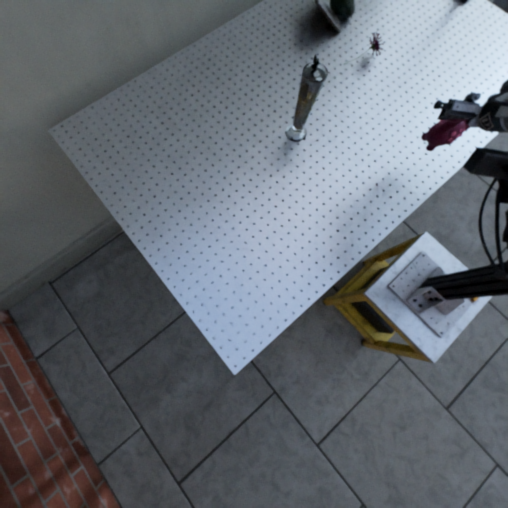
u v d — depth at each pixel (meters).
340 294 1.155
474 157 0.346
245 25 0.799
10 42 0.591
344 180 0.656
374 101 0.723
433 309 0.871
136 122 0.700
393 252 1.133
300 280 0.587
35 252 1.165
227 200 0.639
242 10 0.918
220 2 0.843
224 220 0.625
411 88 0.741
